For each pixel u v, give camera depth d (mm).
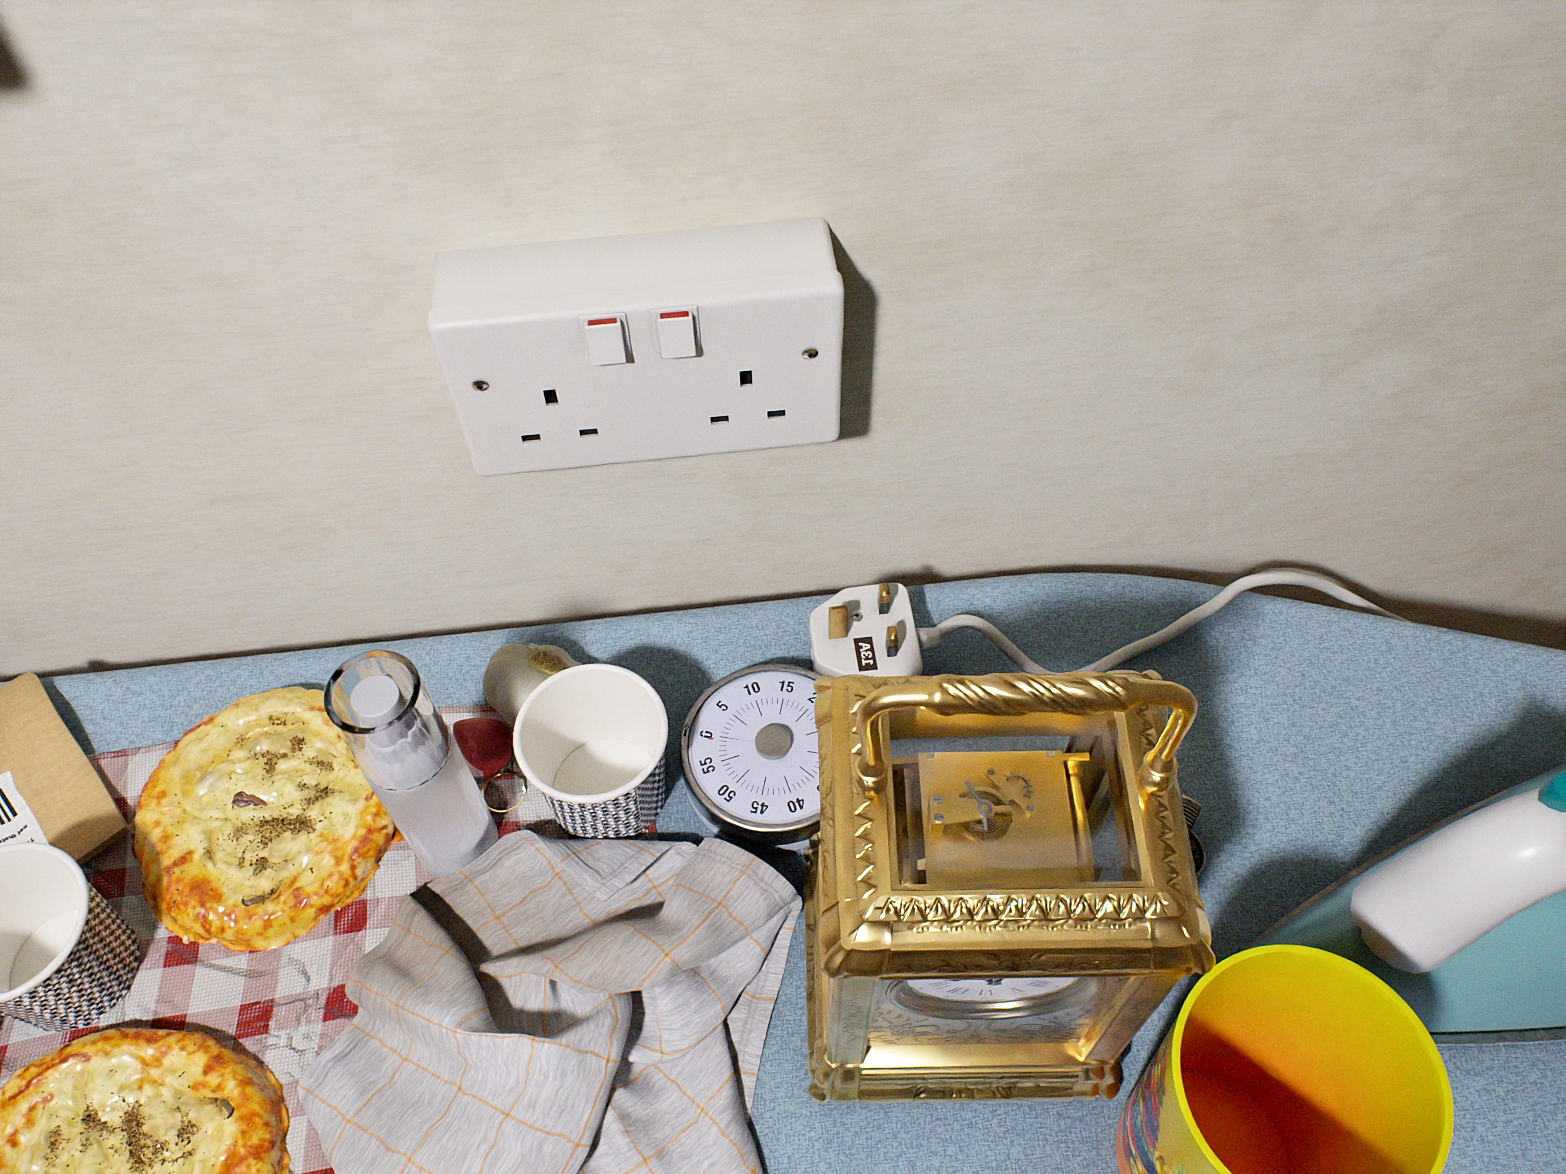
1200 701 598
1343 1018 427
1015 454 615
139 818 557
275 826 559
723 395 500
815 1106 505
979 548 677
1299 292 545
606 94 428
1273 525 692
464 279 466
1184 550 702
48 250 454
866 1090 496
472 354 466
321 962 538
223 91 411
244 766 571
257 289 479
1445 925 442
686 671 611
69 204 439
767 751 556
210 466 556
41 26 387
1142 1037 518
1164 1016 522
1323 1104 459
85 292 471
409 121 428
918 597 631
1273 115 467
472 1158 473
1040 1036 470
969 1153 495
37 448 535
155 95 410
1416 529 712
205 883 543
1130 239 509
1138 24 429
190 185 439
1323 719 592
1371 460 652
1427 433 639
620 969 498
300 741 578
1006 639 597
